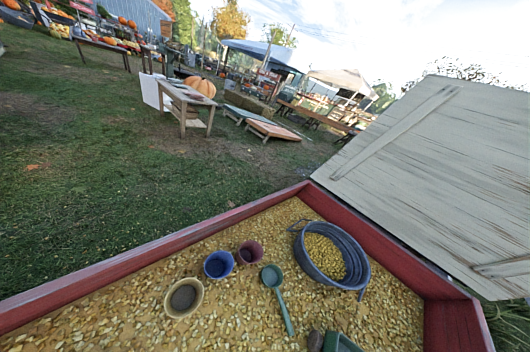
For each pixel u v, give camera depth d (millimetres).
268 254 504
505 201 412
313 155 2720
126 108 2056
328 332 348
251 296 397
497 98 403
